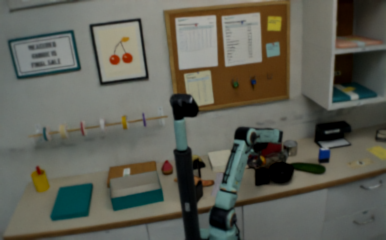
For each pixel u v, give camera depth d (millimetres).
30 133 1661
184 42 1626
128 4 1521
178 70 1674
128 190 1618
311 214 1594
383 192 1675
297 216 1580
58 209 1458
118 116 1719
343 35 1733
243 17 1632
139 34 1567
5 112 1594
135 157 1826
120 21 1528
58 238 1373
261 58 1732
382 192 1673
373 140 1869
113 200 1450
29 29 1473
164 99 1731
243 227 1538
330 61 1503
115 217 1429
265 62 1745
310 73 1716
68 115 1665
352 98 1624
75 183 1713
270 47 1717
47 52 1514
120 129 1748
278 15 1661
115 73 1615
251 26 1657
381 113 2040
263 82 1787
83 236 1392
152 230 1445
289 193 1505
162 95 1721
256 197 1484
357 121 2024
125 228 1414
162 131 1797
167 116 1662
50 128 1672
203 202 1486
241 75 1748
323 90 1610
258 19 1650
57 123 1670
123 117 1614
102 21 1527
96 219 1422
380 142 1837
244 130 1113
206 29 1621
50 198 1593
